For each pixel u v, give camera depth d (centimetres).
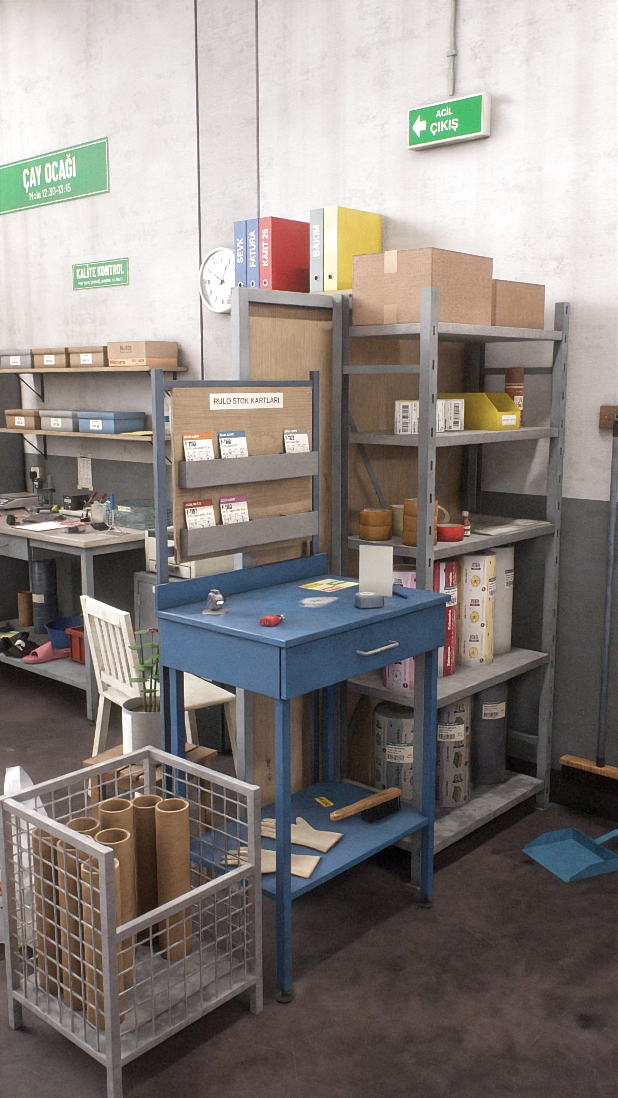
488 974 276.2
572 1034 250.8
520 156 363.8
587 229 350.1
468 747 357.2
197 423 279.1
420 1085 232.7
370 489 351.3
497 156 370.0
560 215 356.2
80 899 238.2
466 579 350.6
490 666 355.4
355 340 336.2
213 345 485.4
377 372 309.4
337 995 266.9
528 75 357.7
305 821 301.1
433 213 391.8
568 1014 258.7
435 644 294.2
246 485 296.0
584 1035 250.4
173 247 495.9
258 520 296.5
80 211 542.6
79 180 539.4
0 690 531.8
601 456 357.2
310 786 330.0
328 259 392.9
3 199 590.4
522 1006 262.0
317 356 323.0
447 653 342.3
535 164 360.2
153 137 495.7
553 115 353.3
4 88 576.0
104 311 539.4
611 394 351.8
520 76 359.9
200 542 280.2
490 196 374.0
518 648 379.2
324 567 326.3
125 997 248.2
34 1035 250.8
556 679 380.9
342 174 419.5
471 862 340.5
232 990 251.0
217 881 243.4
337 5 410.3
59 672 495.0
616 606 360.6
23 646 535.4
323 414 328.3
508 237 371.1
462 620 353.7
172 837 257.8
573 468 365.1
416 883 323.7
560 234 357.1
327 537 336.8
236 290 291.3
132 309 523.3
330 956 285.0
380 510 332.6
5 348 609.5
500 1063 240.2
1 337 611.0
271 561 317.7
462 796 357.8
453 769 354.3
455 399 331.6
